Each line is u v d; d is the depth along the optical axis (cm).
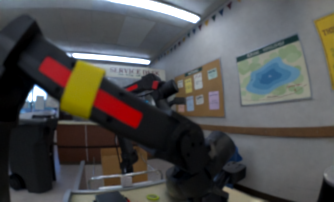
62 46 306.0
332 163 49.3
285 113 106.9
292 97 100.3
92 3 181.0
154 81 58.2
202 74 237.2
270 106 124.6
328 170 10.6
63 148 235.4
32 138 125.1
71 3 170.9
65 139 240.8
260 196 111.3
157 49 370.9
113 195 38.5
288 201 77.6
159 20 241.8
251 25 145.7
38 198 105.0
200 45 244.6
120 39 307.2
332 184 7.3
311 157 71.5
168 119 16.7
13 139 111.7
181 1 190.2
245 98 157.1
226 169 21.9
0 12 128.1
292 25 95.4
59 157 227.7
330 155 53.5
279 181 96.4
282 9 102.5
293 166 86.9
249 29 149.3
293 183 80.7
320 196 9.1
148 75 60.0
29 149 120.6
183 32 284.2
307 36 81.6
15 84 11.2
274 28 116.5
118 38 301.8
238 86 168.9
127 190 48.7
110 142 279.2
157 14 223.7
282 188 90.2
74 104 11.9
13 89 10.7
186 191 17.5
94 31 262.2
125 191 47.8
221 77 196.6
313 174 64.0
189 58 276.2
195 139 16.2
